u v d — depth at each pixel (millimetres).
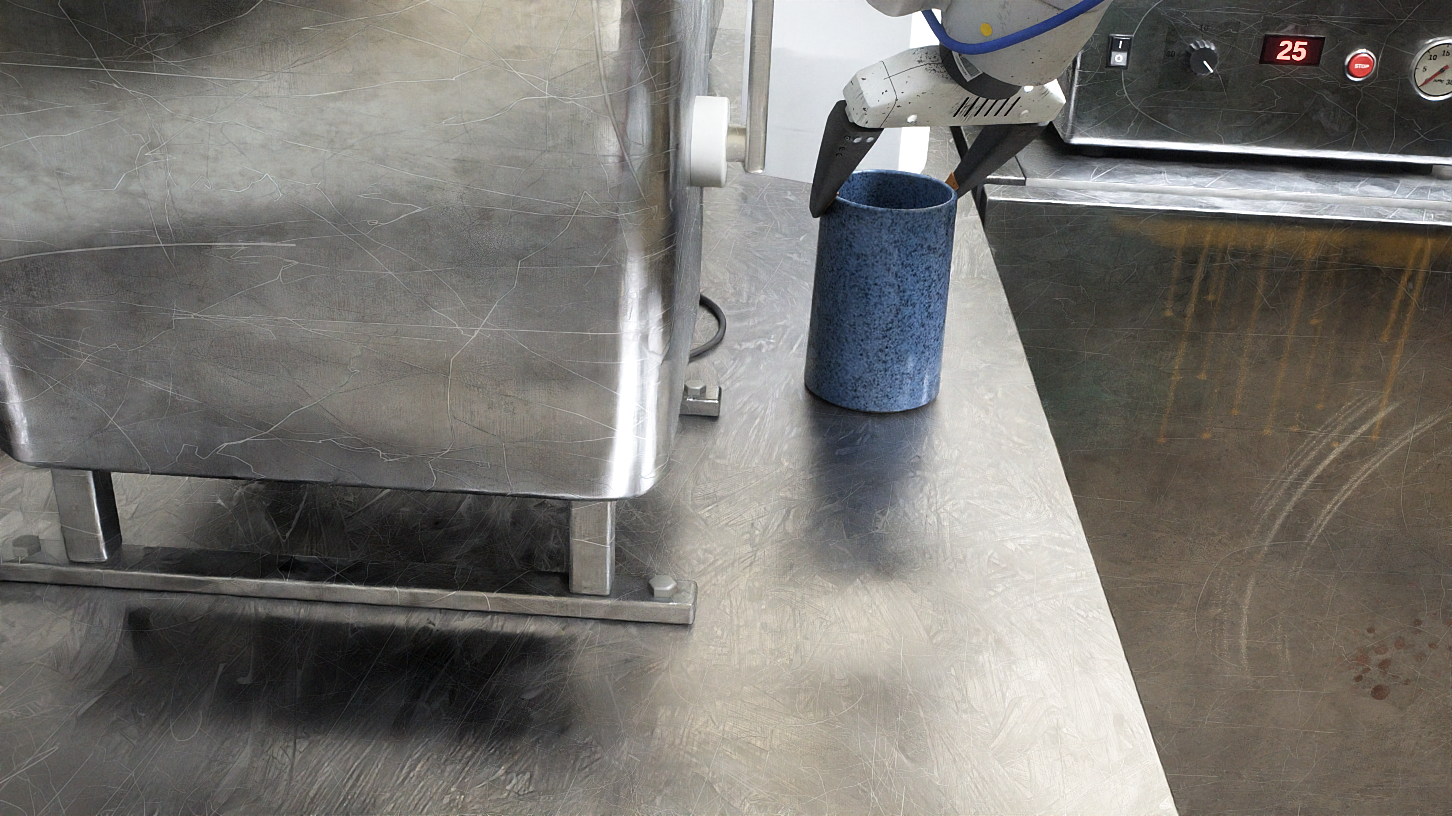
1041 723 625
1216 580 1476
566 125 559
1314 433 1396
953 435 868
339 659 644
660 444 639
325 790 568
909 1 715
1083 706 637
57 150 574
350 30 547
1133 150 1447
